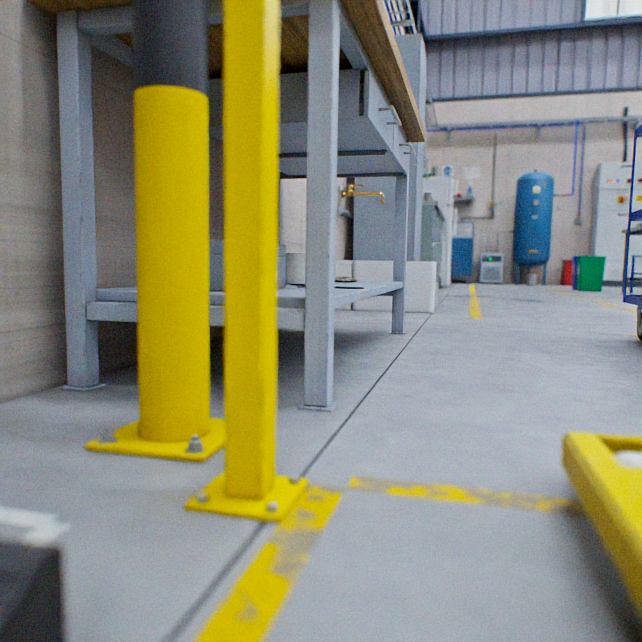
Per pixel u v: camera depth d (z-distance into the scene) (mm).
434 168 7571
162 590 509
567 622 472
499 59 10039
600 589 522
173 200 857
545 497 727
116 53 1371
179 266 871
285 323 1151
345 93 1457
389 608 488
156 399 889
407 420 1081
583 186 9707
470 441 957
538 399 1270
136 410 1122
